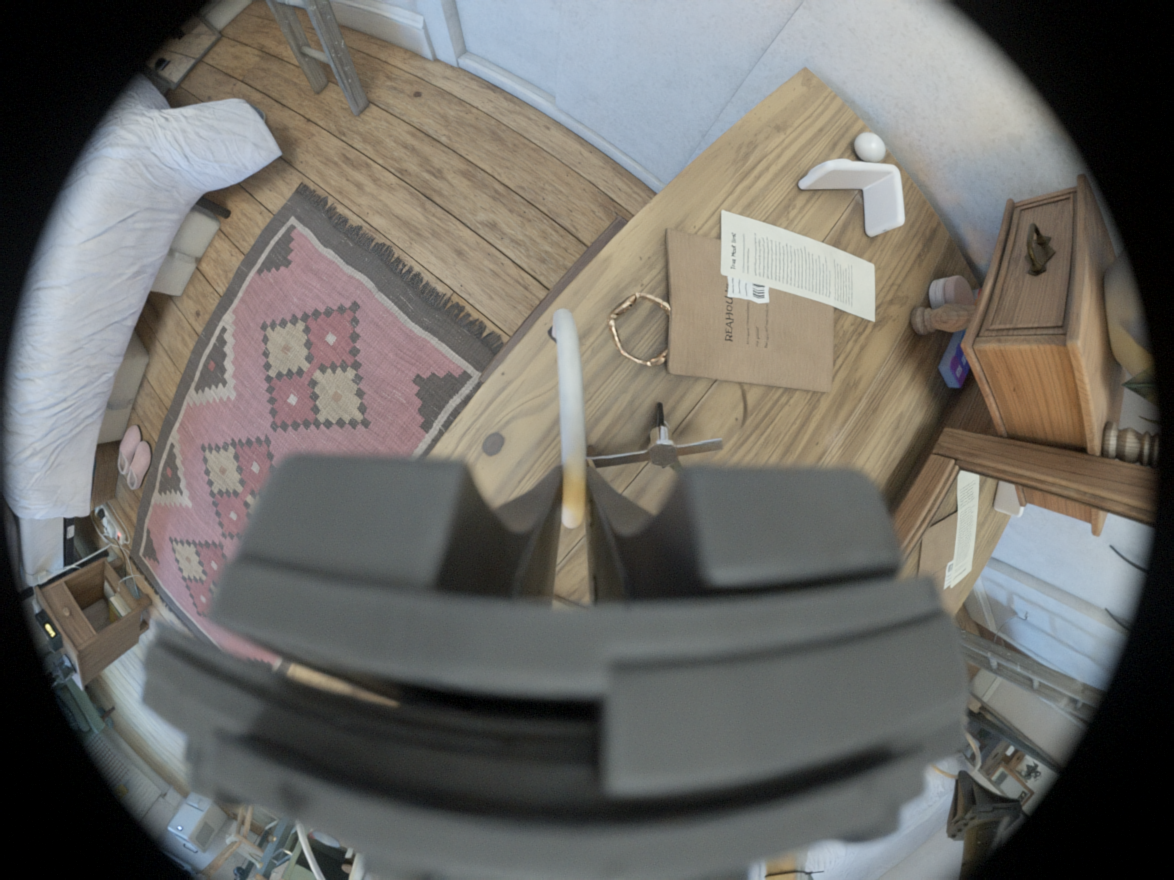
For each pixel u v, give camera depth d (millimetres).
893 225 328
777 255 374
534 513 83
